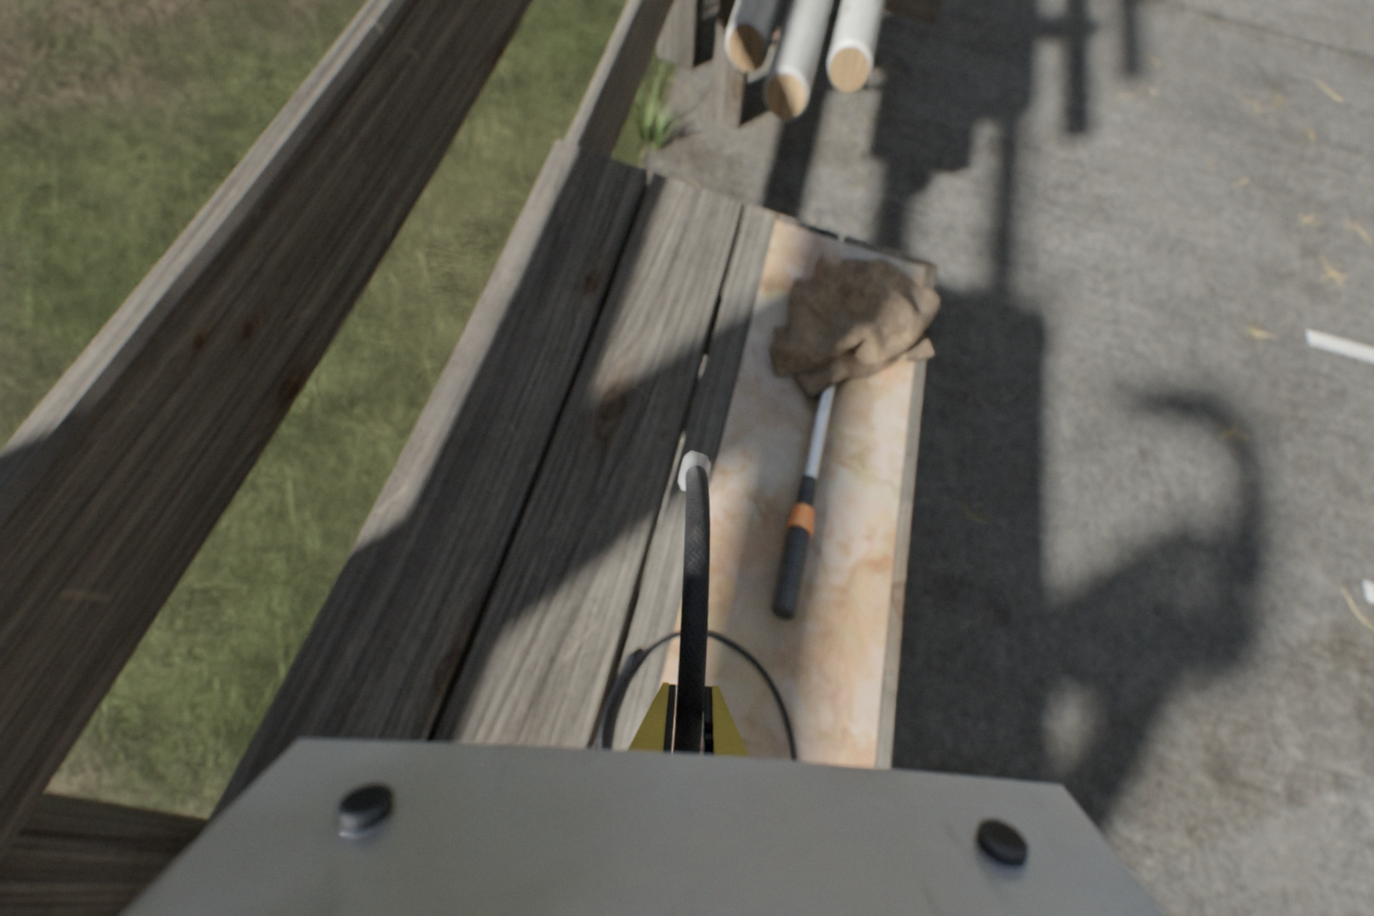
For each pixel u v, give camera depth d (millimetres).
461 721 583
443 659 603
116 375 416
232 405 505
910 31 2199
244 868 73
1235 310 1828
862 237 1787
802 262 862
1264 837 1257
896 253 892
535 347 756
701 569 167
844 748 611
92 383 407
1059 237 1875
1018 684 1316
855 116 1992
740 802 87
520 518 687
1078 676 1339
